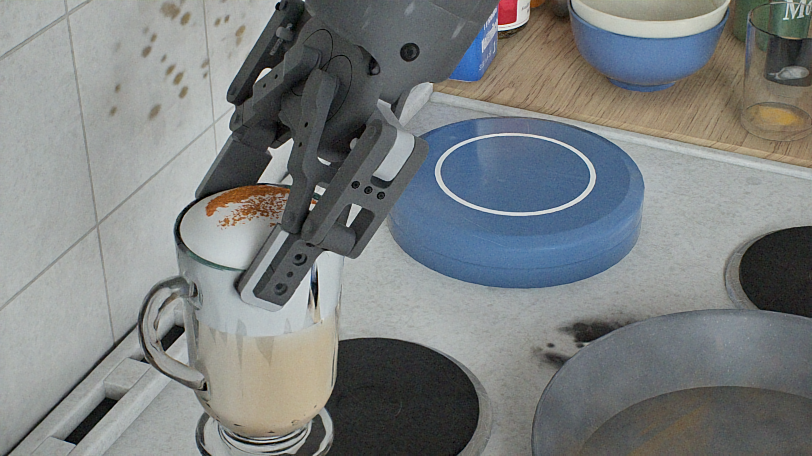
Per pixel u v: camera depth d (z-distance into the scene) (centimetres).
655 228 114.3
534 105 129.6
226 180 67.7
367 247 112.2
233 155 67.1
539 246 105.8
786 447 90.3
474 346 101.6
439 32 58.7
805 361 94.2
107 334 98.9
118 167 95.5
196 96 102.9
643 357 94.0
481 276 107.5
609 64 127.9
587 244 106.8
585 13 126.9
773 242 110.6
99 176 93.6
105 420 92.8
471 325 103.7
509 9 138.3
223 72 105.7
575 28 129.6
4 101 82.8
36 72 84.9
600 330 103.0
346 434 92.2
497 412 95.7
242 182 68.0
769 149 122.7
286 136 67.2
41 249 89.4
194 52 101.2
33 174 86.9
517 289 107.4
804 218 115.4
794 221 115.1
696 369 95.1
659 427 92.0
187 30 99.7
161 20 96.3
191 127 103.2
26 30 83.2
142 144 97.6
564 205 109.7
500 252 105.9
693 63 127.5
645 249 111.8
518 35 141.5
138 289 101.4
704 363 95.1
